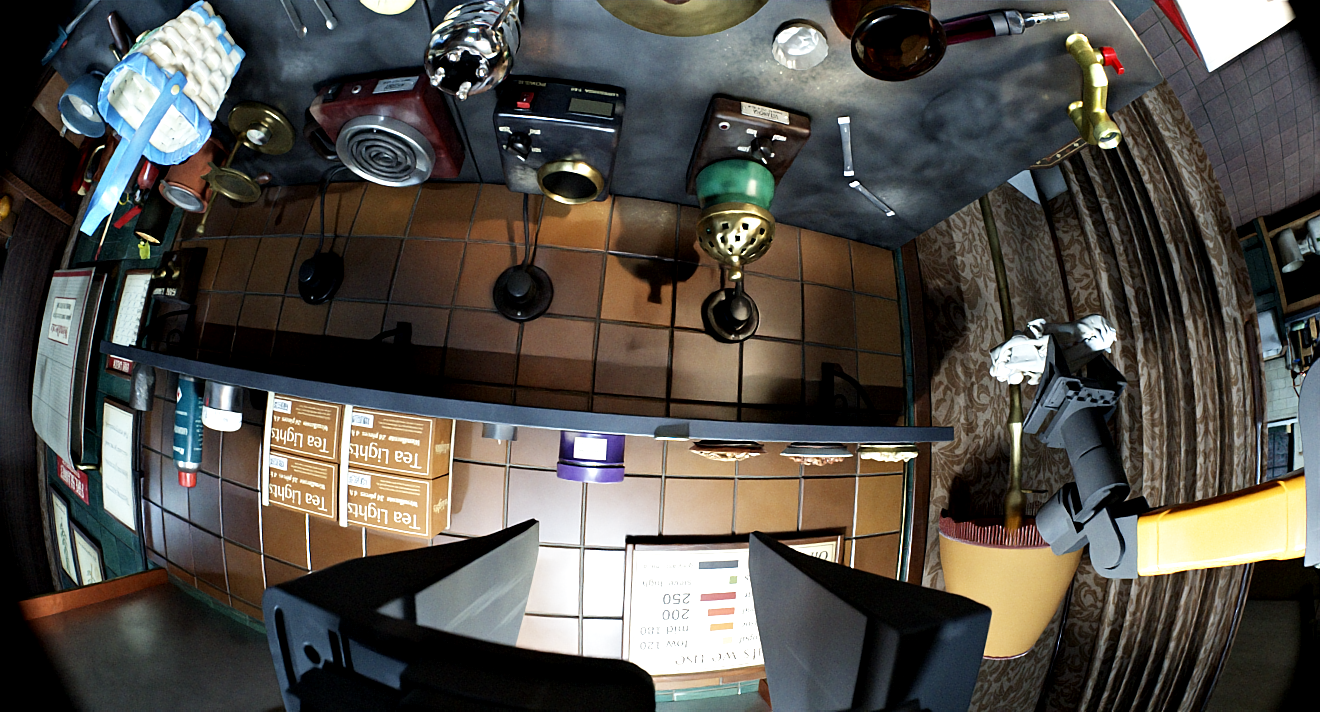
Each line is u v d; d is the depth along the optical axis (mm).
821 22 271
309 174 453
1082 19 161
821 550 539
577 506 492
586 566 479
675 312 564
